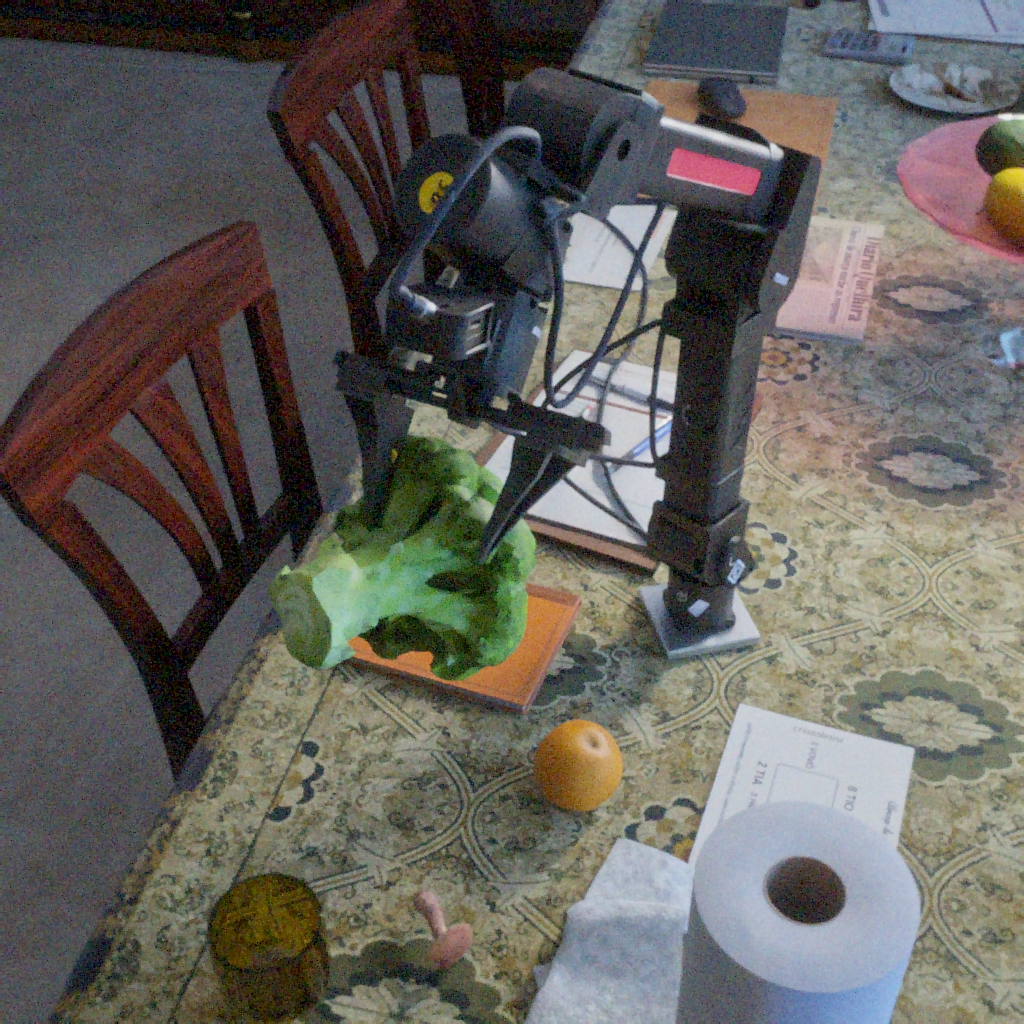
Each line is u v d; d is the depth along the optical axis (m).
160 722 1.490
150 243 3.386
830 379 1.545
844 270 1.716
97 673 2.233
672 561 1.147
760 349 1.036
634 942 0.944
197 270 1.501
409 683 1.179
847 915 0.731
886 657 1.201
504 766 1.107
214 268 1.524
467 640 0.814
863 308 1.643
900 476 1.404
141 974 0.958
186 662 1.483
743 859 0.760
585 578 1.284
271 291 1.600
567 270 1.734
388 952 0.974
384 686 1.177
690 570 1.136
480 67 2.620
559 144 0.753
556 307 0.785
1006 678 1.181
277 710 1.152
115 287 3.217
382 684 1.179
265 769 1.104
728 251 0.966
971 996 0.945
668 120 0.809
